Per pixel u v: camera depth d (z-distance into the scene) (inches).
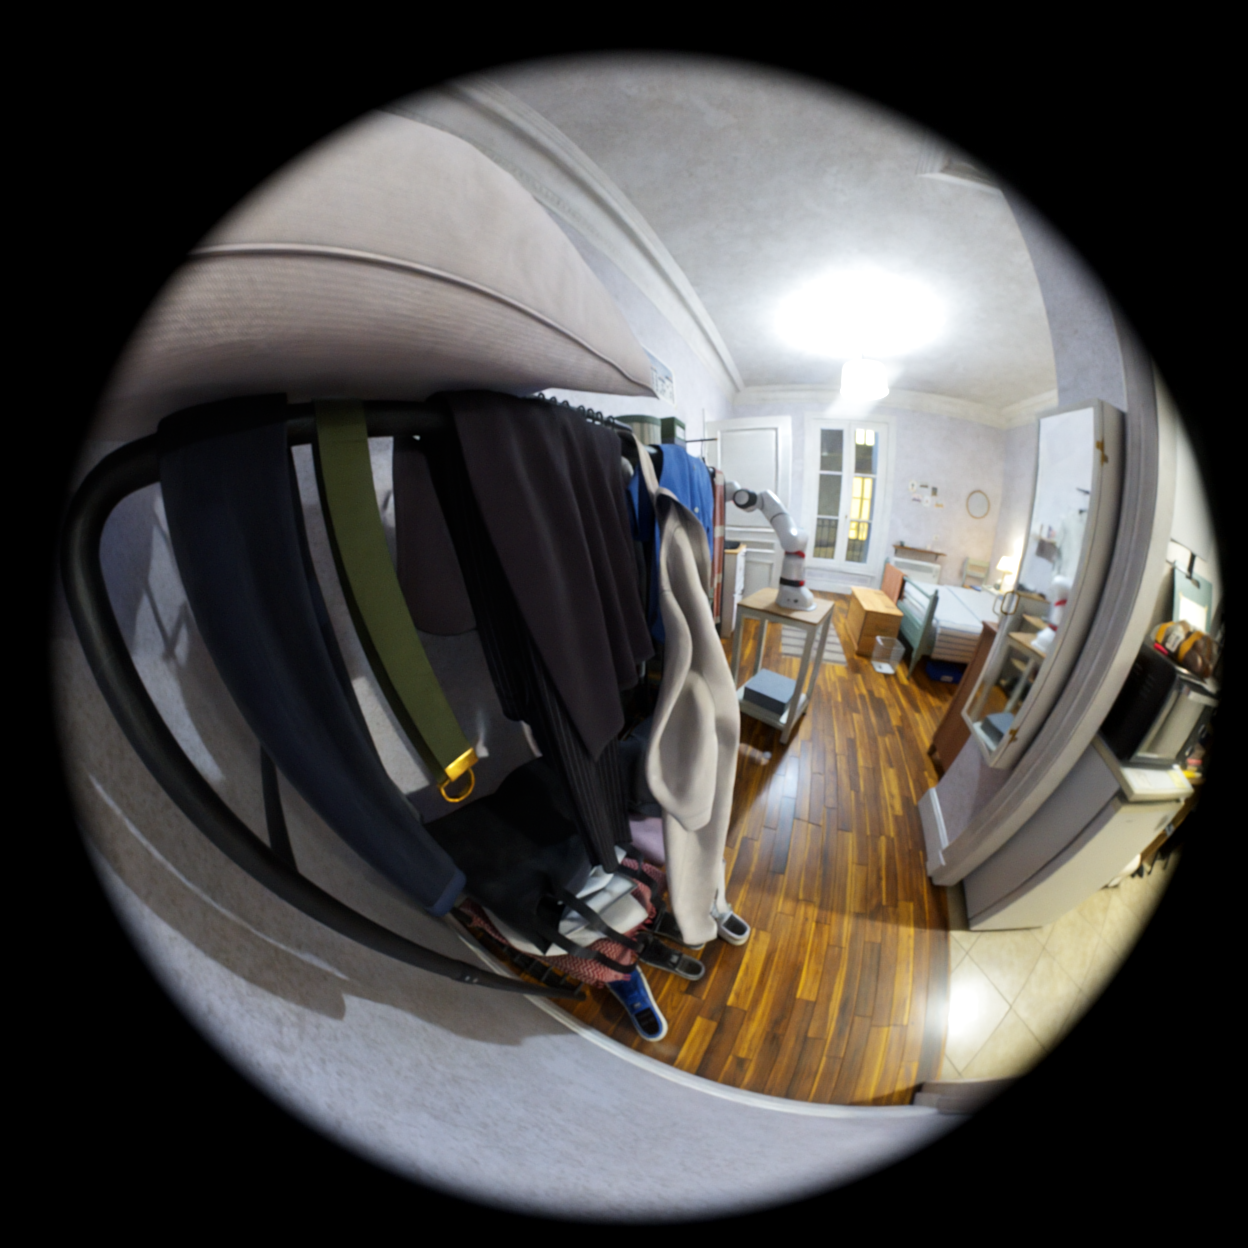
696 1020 19.17
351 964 5.57
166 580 5.16
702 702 15.09
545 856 19.92
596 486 11.00
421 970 10.24
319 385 3.42
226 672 2.40
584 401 42.76
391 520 22.90
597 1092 6.07
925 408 90.09
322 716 4.19
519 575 8.72
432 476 7.95
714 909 30.33
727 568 100.28
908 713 62.35
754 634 113.23
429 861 5.77
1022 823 16.14
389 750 25.43
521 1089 4.14
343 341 2.19
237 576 2.59
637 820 37.35
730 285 48.77
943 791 33.78
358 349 2.56
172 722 3.71
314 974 3.29
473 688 35.14
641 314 50.18
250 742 11.28
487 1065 4.89
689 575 14.51
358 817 4.29
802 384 111.96
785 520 49.93
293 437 3.28
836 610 131.26
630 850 24.77
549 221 3.03
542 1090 4.65
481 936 28.76
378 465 20.25
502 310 3.59
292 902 3.22
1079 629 11.56
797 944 25.78
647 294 49.24
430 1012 6.58
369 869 19.08
